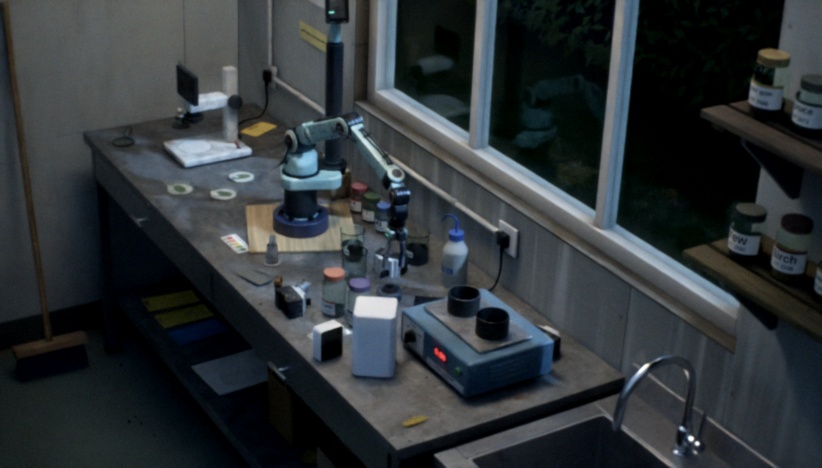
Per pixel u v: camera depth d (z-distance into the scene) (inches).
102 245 197.57
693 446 125.44
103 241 197.40
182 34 200.30
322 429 173.48
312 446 170.00
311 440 171.15
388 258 149.07
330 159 163.46
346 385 135.13
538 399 134.10
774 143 102.18
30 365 201.34
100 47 194.19
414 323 138.81
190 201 172.17
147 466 180.15
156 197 172.87
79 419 189.25
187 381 182.54
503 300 152.05
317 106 185.18
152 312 198.52
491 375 133.17
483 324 134.35
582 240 143.38
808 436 117.20
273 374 172.30
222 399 178.69
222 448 184.78
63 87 193.58
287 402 167.88
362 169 179.33
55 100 193.70
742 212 110.41
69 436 185.38
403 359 139.99
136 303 200.71
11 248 199.10
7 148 192.61
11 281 201.19
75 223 203.19
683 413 126.12
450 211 162.26
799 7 108.39
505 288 154.59
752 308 114.94
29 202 191.16
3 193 195.00
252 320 151.59
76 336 198.88
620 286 136.70
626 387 119.94
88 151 199.69
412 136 167.52
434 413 131.23
